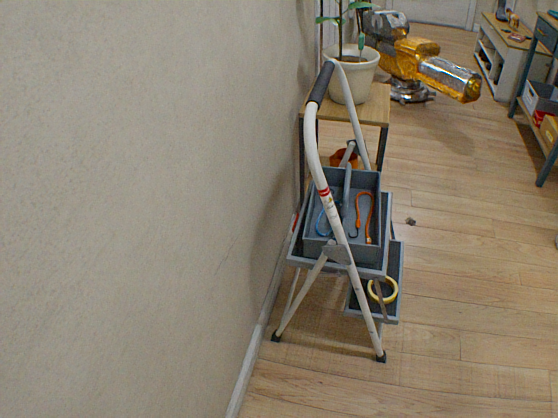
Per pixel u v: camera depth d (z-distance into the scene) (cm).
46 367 31.2
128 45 37.0
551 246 147.4
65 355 34.1
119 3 33.6
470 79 186.3
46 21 25.2
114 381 43.6
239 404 107.4
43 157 28.7
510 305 128.5
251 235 98.7
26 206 27.6
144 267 48.8
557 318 121.6
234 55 67.0
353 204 107.4
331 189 111.8
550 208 164.7
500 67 244.5
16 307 27.3
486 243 151.7
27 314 28.7
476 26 365.7
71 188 33.0
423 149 202.8
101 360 40.6
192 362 69.9
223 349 88.8
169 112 48.8
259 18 76.2
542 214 162.1
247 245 96.5
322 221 103.1
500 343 117.9
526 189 175.7
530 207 166.0
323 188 68.3
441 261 146.6
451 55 311.4
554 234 152.3
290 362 120.1
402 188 179.7
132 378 48.1
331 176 110.7
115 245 41.6
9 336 26.5
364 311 96.2
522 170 187.2
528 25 250.8
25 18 23.0
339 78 91.9
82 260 36.0
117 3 33.3
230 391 100.3
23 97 25.1
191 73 52.6
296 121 132.6
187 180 57.8
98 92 34.2
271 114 99.1
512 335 119.5
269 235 119.0
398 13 228.2
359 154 110.8
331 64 79.7
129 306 46.0
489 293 133.5
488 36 263.6
